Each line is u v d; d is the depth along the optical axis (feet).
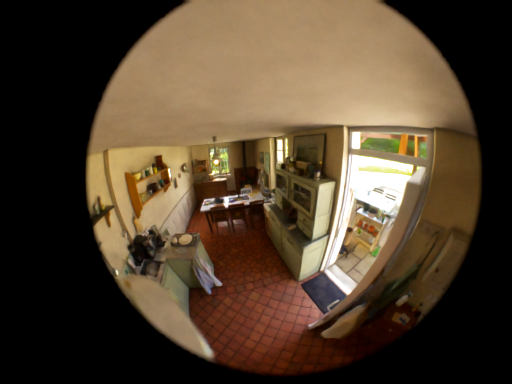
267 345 1.427
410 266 1.523
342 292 4.091
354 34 0.328
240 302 3.700
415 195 0.592
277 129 5.909
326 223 4.993
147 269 1.771
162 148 6.089
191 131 3.814
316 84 1.262
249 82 1.197
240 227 10.431
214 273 5.213
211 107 1.853
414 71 0.342
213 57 0.584
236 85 1.222
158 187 4.870
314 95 1.638
